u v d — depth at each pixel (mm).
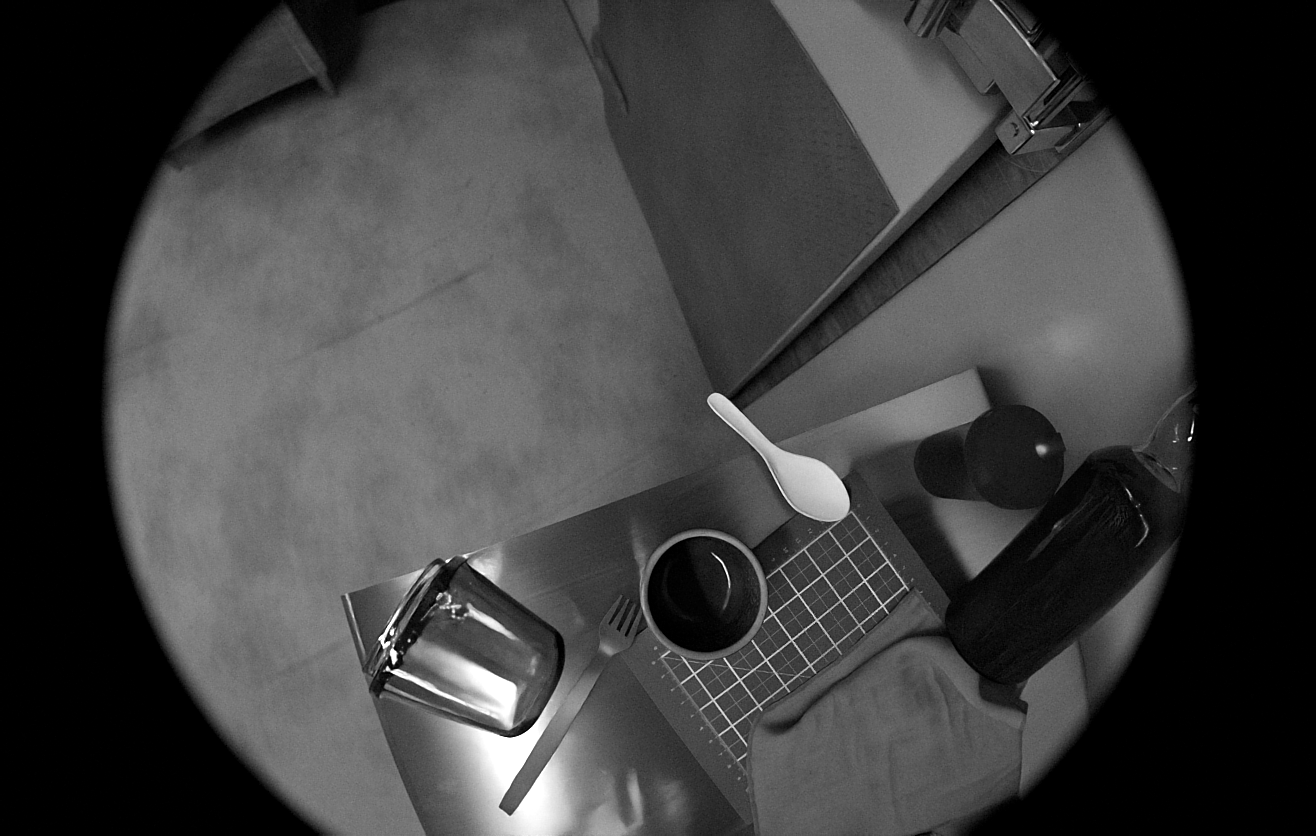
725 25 562
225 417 1244
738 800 333
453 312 1332
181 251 1341
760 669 354
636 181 1329
